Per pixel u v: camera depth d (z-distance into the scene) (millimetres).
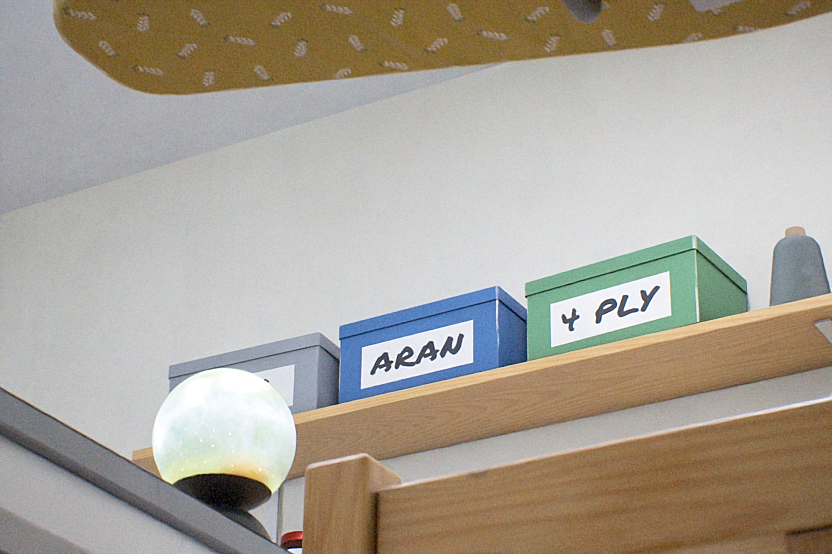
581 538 1132
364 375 3519
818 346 3237
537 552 1142
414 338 3495
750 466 1097
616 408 3459
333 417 3511
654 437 1134
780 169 3504
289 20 1087
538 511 1153
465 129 3895
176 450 1646
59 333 4223
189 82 1142
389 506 1205
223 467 1637
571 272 3389
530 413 3483
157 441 1665
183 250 4141
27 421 1255
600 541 1125
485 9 1076
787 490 1081
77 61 3932
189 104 4061
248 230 4073
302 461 3685
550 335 3366
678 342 3232
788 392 3323
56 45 3885
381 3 1073
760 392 3349
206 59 1121
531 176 3769
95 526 1308
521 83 3872
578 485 1146
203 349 4004
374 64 1123
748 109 3587
